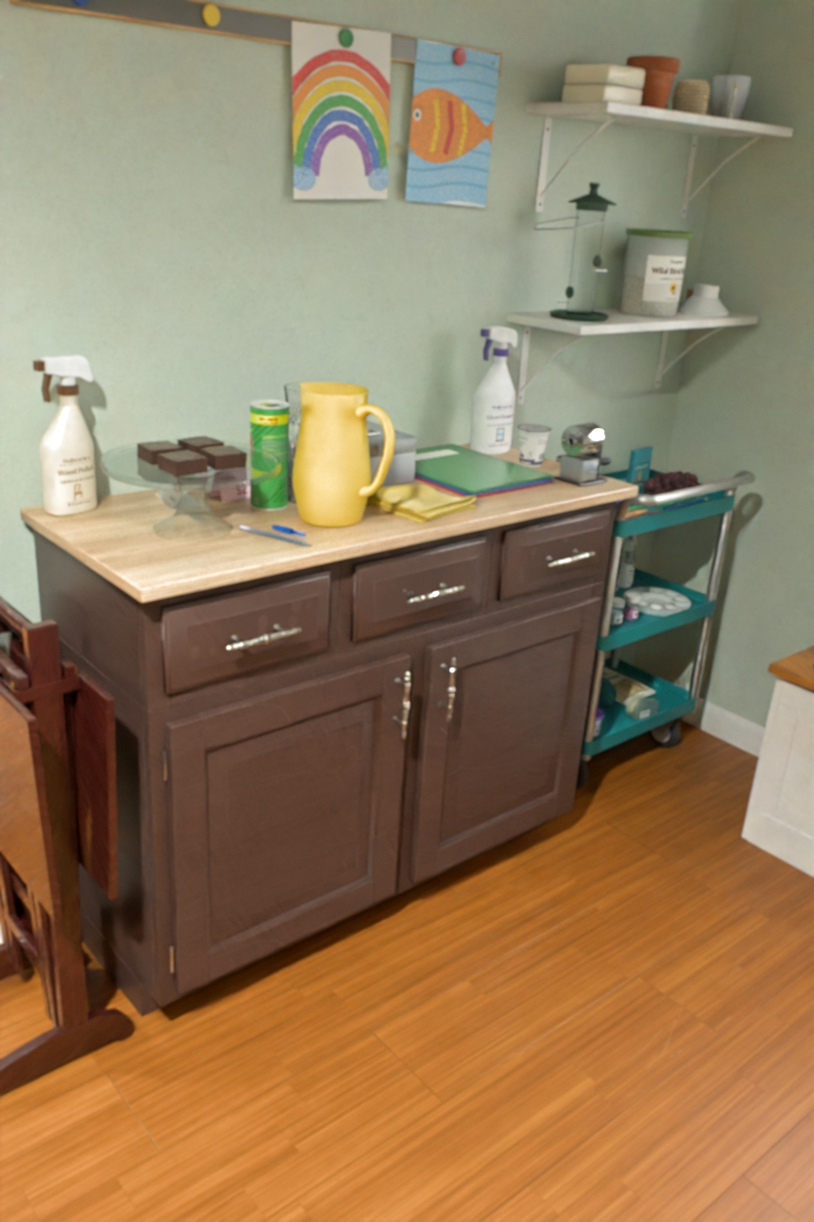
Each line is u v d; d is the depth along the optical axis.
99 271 1.707
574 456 2.061
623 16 2.251
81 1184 1.550
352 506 1.726
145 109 1.667
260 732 1.688
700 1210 1.569
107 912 1.883
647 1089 1.776
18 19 1.509
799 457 2.598
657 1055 1.847
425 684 1.924
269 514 1.783
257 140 1.807
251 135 1.797
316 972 1.990
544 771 2.253
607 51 2.255
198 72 1.702
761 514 2.713
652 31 2.321
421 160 2.024
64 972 1.675
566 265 2.393
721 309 2.523
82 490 1.715
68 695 1.538
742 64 2.500
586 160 2.323
